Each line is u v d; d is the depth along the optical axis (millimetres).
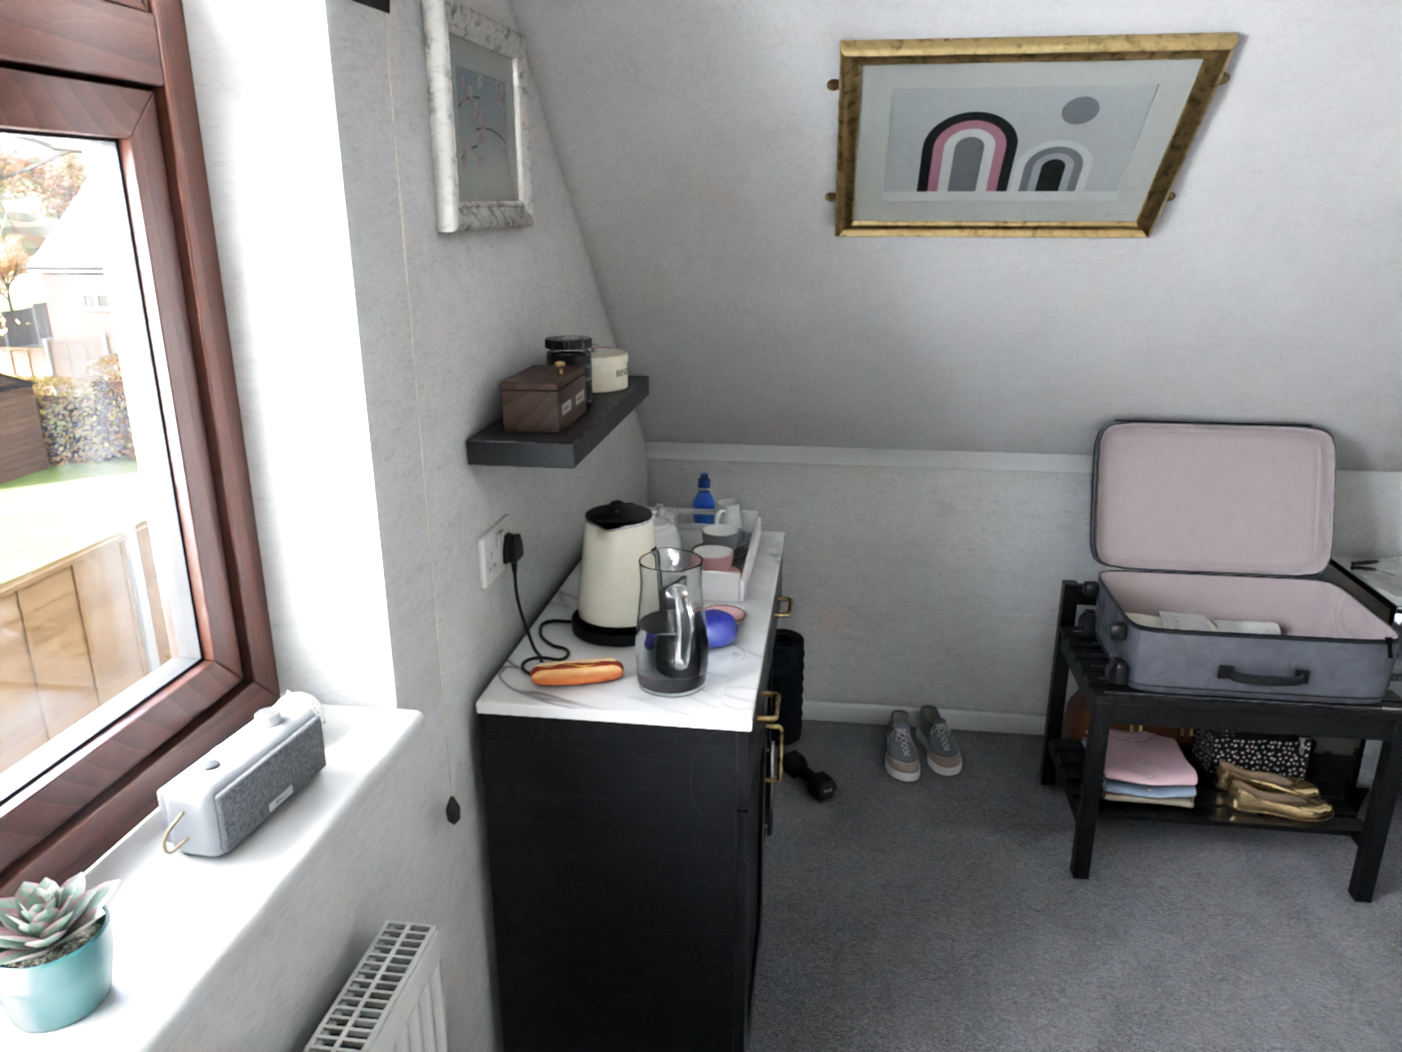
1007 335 2379
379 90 1215
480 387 1602
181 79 1099
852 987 2140
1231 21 1585
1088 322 2306
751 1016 1906
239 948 923
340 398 1215
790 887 2452
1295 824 2416
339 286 1173
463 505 1549
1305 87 1683
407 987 1160
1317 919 2342
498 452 1538
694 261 2236
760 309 2374
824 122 1844
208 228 1157
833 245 2146
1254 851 2586
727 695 1594
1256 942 2269
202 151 1140
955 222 2026
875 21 1643
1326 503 2609
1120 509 2698
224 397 1200
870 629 3137
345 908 1215
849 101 1769
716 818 1588
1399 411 2518
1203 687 2308
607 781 1594
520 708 1566
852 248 2150
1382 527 2835
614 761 1581
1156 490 2687
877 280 2239
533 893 1680
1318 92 1689
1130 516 2695
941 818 2725
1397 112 1711
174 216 1118
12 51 877
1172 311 2244
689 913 1650
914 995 2119
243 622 1266
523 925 1703
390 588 1303
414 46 1307
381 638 1308
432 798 1474
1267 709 2280
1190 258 2083
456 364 1497
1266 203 1926
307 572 1293
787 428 2871
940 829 2678
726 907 1636
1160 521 2685
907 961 2213
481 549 1622
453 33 1396
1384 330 2237
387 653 1314
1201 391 2516
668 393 2756
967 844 2615
